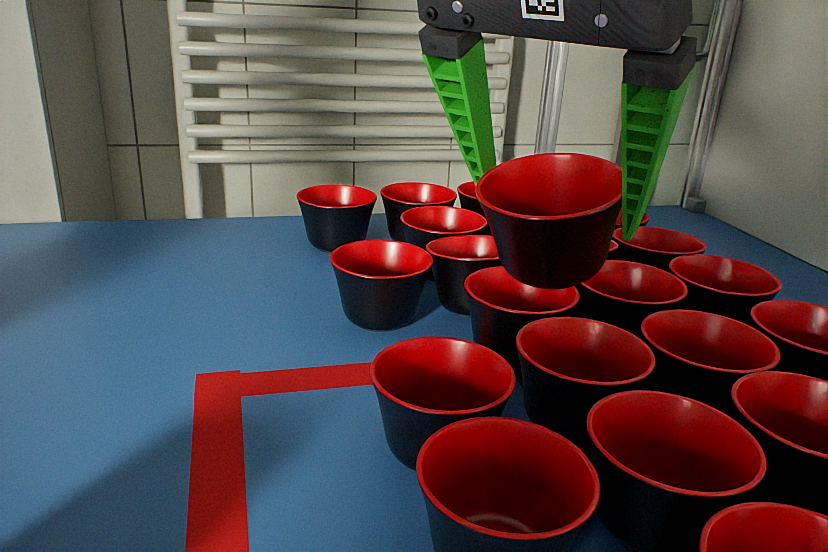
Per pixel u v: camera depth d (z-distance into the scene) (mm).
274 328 554
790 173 783
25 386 458
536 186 417
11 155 837
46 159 849
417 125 1325
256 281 640
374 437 426
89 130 1065
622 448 375
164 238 733
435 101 1220
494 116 1264
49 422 423
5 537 336
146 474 383
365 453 411
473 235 622
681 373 415
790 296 673
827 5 723
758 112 827
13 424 419
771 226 816
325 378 487
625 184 341
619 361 442
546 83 803
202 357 506
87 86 1066
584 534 358
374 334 553
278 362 505
